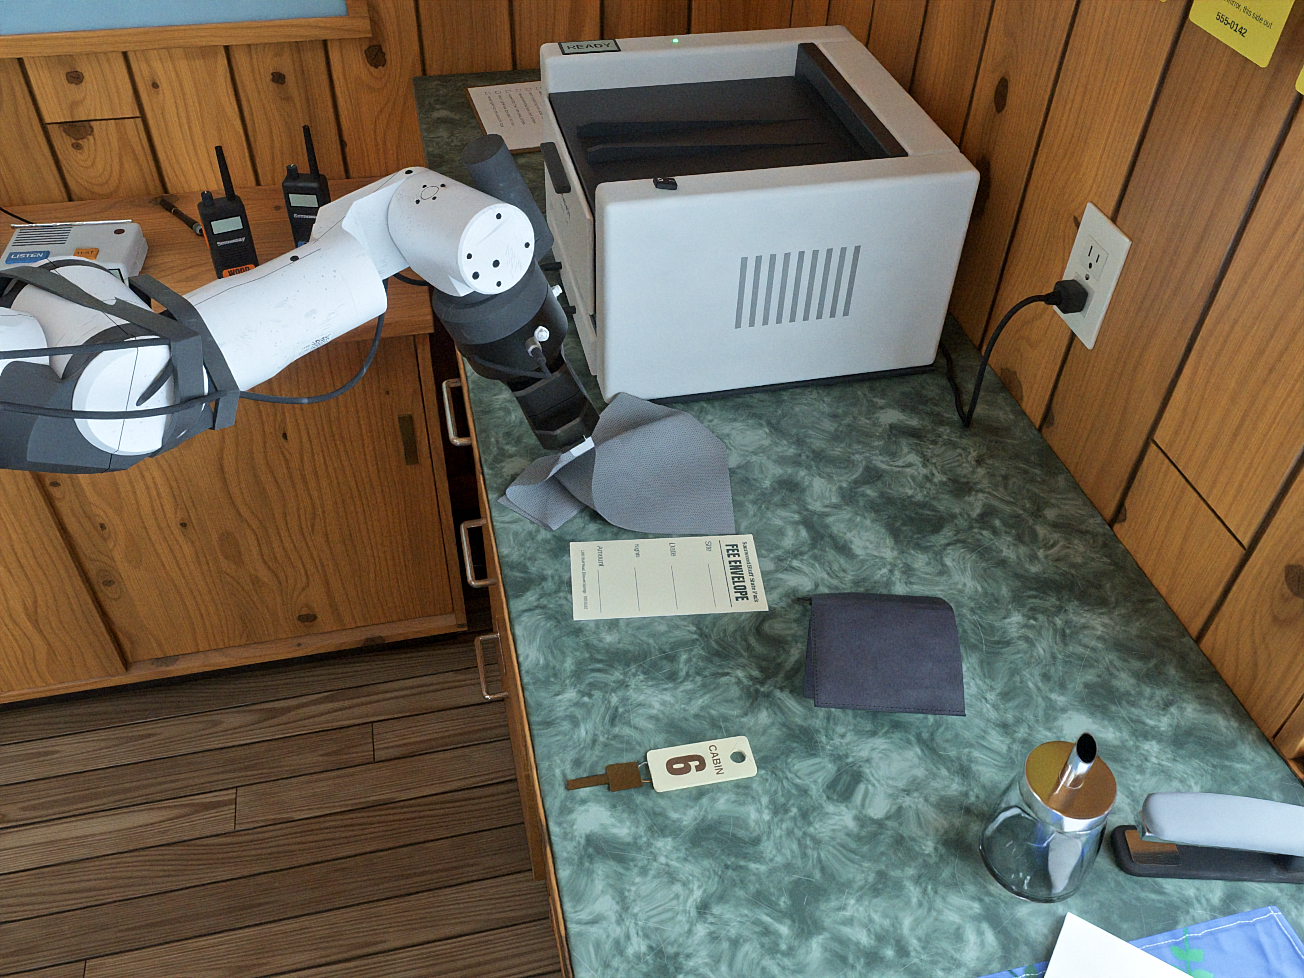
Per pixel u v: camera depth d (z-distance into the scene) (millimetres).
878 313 1115
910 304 1117
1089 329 1013
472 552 2240
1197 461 901
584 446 1002
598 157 1097
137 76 1620
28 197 1702
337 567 1862
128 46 1570
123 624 1838
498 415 1120
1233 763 844
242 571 1819
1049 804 702
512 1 1670
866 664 813
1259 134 789
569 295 1228
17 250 1527
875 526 1019
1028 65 1060
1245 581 865
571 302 1220
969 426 1128
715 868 770
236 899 1698
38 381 613
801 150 1131
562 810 799
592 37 1734
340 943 1653
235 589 1843
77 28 1547
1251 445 839
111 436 644
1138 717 872
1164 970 718
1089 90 973
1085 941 731
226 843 1764
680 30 1758
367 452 1711
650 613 935
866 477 1068
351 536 1822
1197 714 876
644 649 908
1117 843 784
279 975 1616
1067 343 1060
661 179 985
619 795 809
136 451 660
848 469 1075
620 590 953
